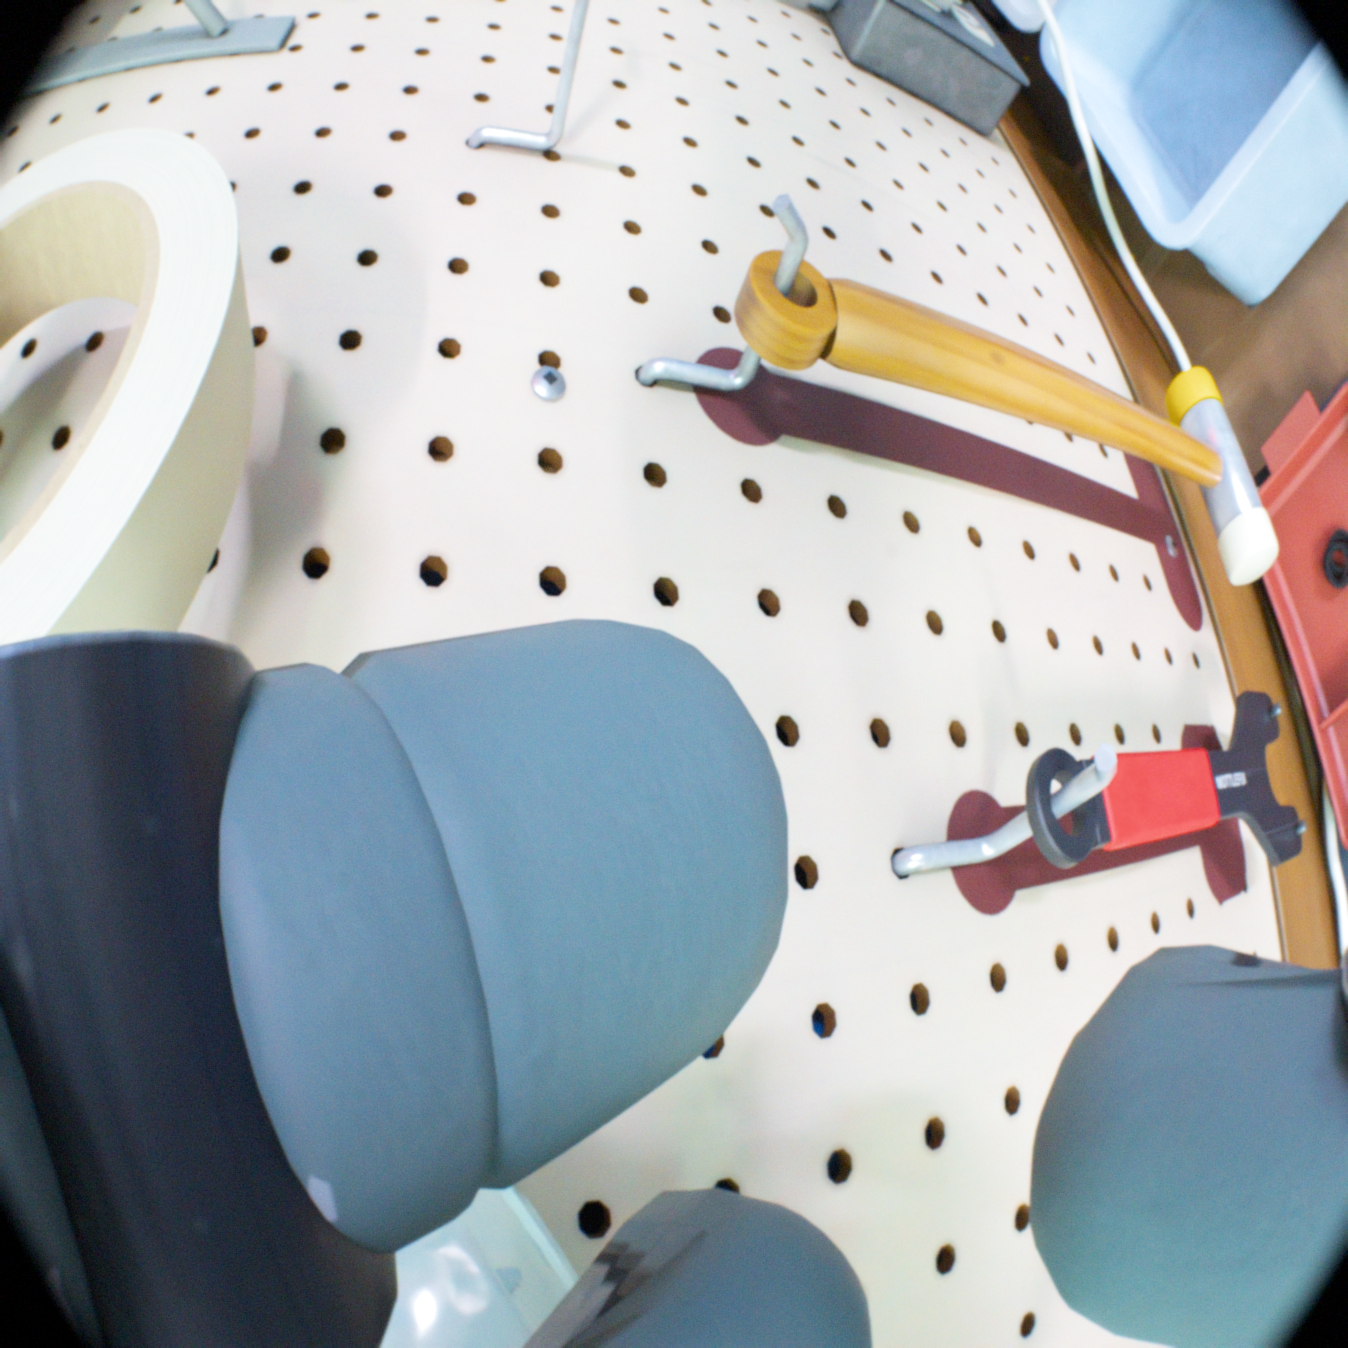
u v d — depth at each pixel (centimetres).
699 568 17.2
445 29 22.2
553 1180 11.5
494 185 19.6
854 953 15.2
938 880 16.6
